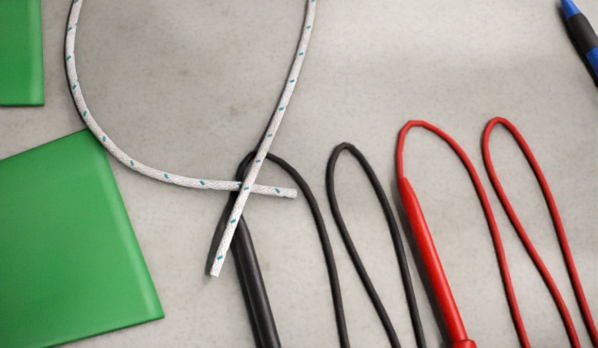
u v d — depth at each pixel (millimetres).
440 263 503
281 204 521
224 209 516
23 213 500
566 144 557
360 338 490
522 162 549
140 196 515
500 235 525
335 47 573
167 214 511
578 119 566
